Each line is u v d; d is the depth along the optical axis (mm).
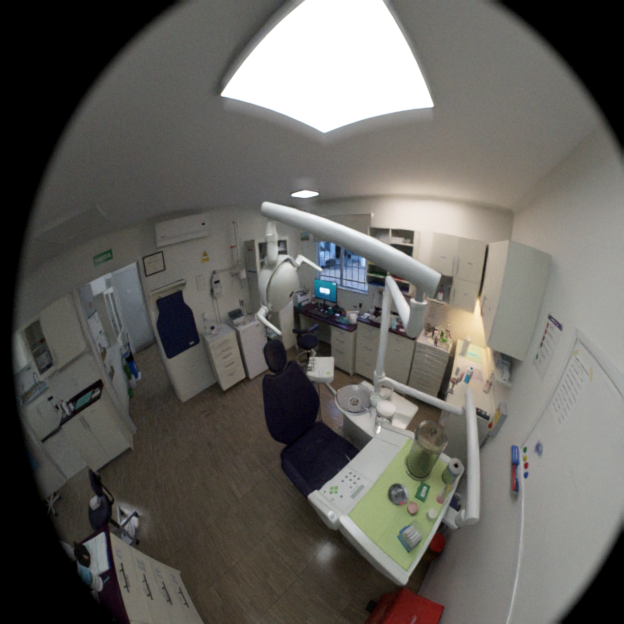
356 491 676
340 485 728
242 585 796
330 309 3269
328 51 238
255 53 202
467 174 1026
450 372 2566
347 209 2775
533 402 644
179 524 1035
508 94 206
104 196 451
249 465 1784
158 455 1566
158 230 1491
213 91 308
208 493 1410
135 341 3439
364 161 1219
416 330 500
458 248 1766
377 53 236
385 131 743
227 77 257
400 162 1150
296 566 1020
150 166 541
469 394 1014
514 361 1068
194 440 1906
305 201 2983
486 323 1215
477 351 2067
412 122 609
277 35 163
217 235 2350
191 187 1147
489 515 631
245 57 203
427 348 2256
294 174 1503
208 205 1960
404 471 724
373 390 1540
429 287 436
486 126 430
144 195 822
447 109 438
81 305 880
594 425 183
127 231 1226
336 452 1348
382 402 1176
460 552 686
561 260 502
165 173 711
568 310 441
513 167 624
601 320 220
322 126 669
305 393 1487
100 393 1087
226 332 2526
